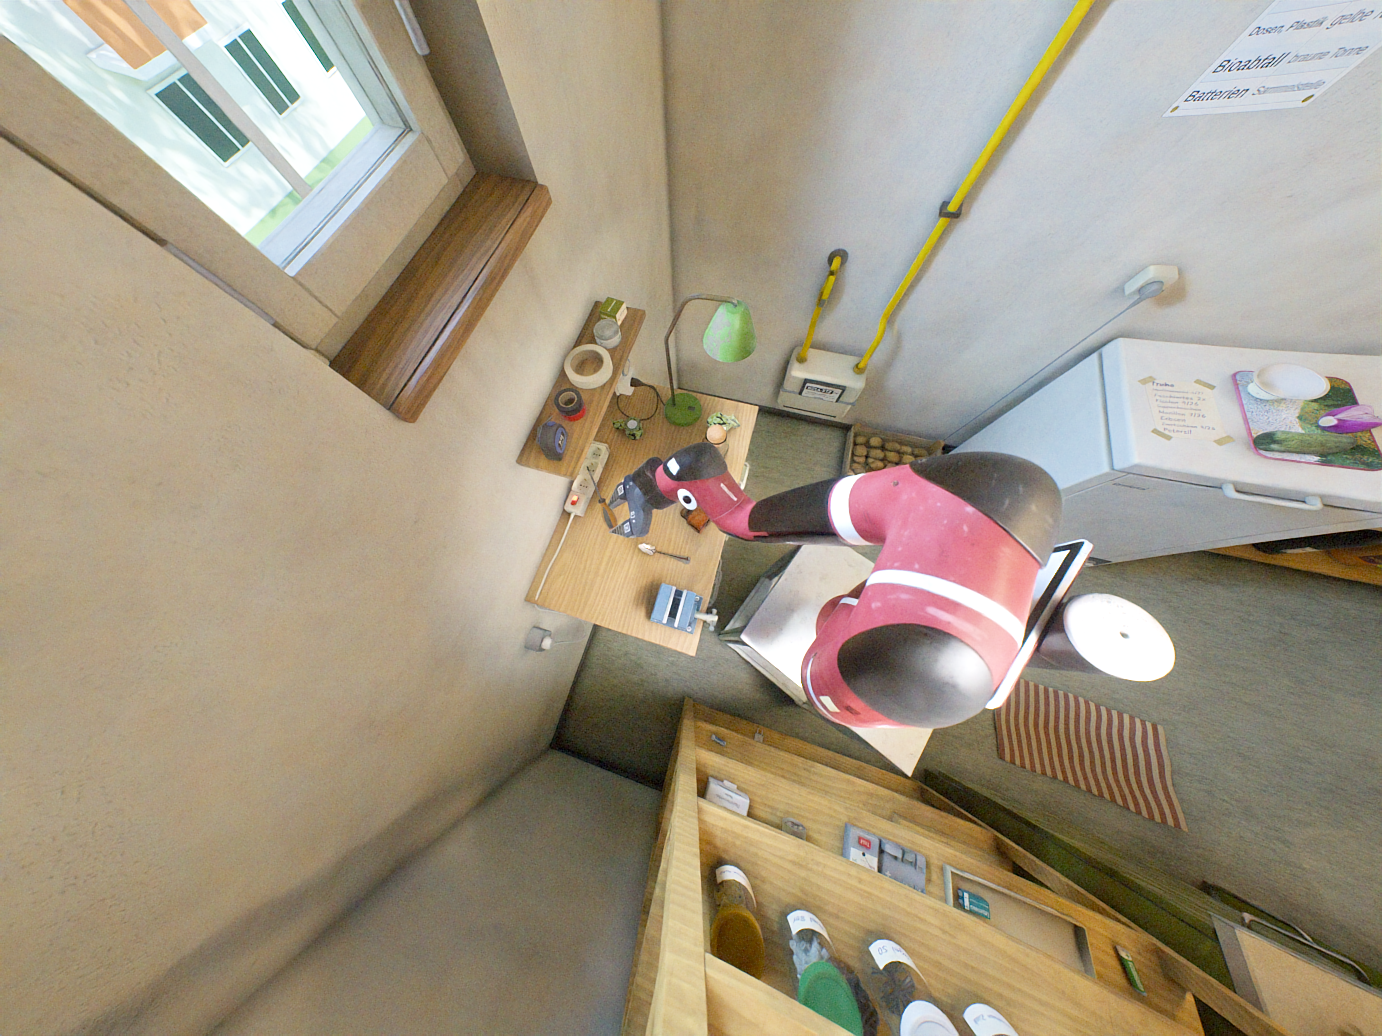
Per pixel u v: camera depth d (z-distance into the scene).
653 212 1.191
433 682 0.727
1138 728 1.568
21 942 0.353
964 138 0.984
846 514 0.424
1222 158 0.940
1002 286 1.259
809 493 0.486
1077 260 1.152
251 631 0.414
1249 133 0.906
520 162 0.638
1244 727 1.577
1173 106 0.888
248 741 0.445
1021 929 0.798
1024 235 1.127
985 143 0.984
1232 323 1.219
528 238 0.639
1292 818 1.484
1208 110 0.886
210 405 0.340
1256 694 1.616
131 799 0.374
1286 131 0.899
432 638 0.690
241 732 0.436
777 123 1.049
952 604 0.262
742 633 0.963
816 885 0.587
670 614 0.925
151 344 0.306
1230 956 0.763
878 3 0.850
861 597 0.324
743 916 0.492
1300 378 1.131
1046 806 1.496
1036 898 0.815
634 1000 0.555
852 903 0.579
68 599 0.306
